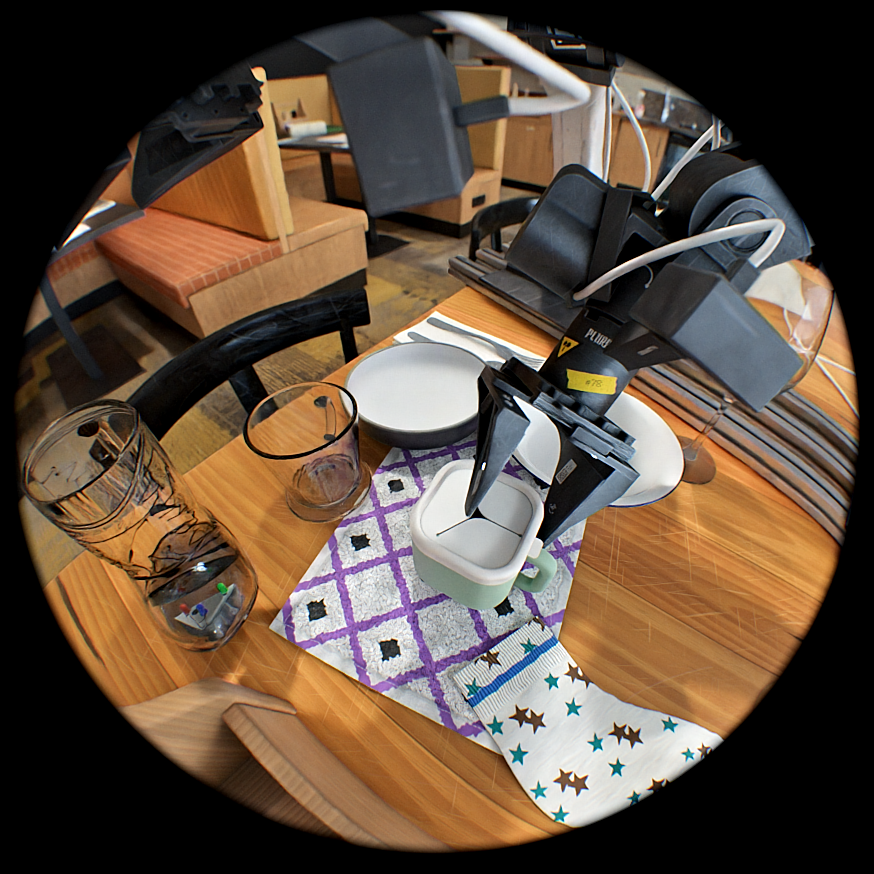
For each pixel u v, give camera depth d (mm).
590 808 189
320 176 3015
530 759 212
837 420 436
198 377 537
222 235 1732
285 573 303
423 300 2121
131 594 283
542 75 80
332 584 294
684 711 229
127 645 254
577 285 223
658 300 160
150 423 469
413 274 2358
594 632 272
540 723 227
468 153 138
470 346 522
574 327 244
